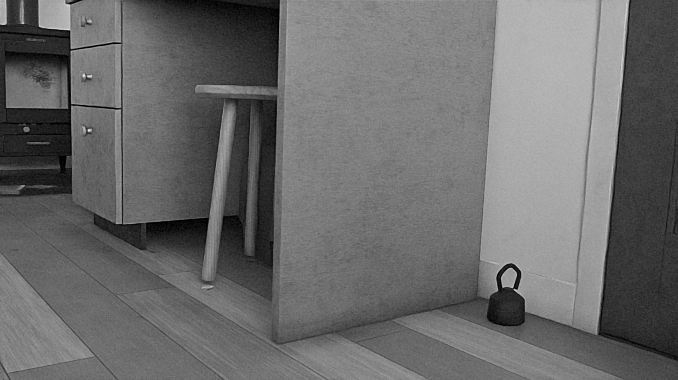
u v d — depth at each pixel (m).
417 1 1.274
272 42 2.023
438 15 1.314
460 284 1.463
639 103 1.204
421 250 1.373
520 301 1.335
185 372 1.047
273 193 1.711
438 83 1.339
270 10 2.004
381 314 1.327
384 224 1.299
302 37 1.125
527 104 1.404
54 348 1.119
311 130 1.162
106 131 1.825
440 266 1.415
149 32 1.785
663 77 1.166
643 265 1.214
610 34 1.236
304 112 1.148
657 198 1.187
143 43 1.779
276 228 1.163
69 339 1.164
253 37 1.981
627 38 1.222
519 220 1.437
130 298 1.415
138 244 1.865
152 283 1.535
